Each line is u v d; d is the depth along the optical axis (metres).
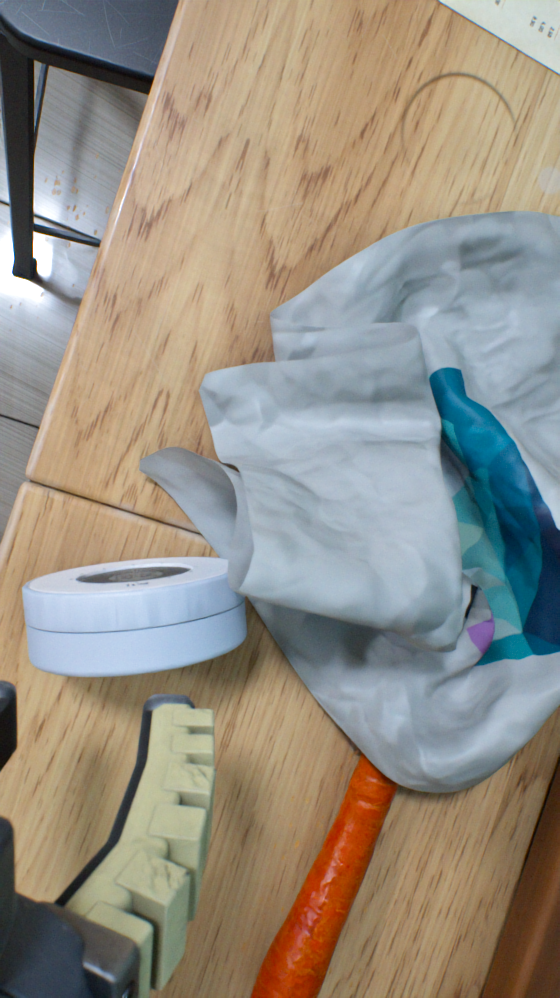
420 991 0.369
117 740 0.329
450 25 0.334
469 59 0.337
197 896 0.171
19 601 0.316
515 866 0.375
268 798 0.345
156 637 0.249
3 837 0.116
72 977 0.129
